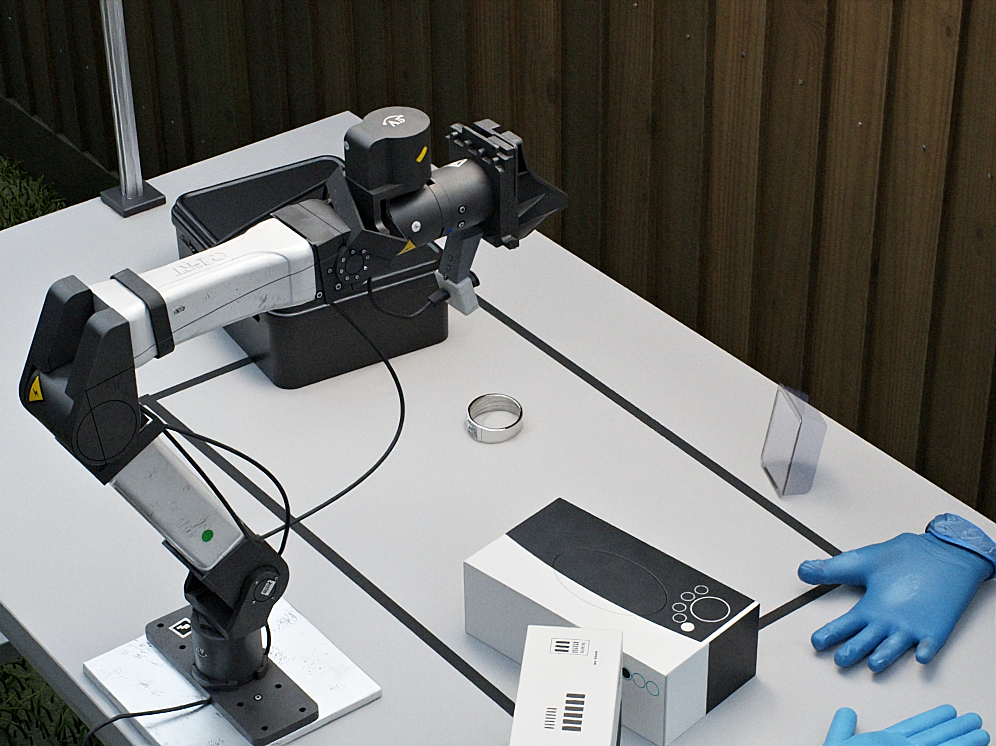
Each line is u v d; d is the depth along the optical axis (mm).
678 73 2893
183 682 2137
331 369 2565
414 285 2559
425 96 3358
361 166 1960
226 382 2567
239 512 2370
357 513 2365
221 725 2088
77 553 2318
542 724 1901
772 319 2922
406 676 2157
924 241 2644
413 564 2295
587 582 2133
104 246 2816
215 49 3764
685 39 2856
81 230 2849
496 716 2110
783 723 2096
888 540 2251
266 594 2067
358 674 2143
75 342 1889
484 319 2667
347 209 1965
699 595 2115
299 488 2402
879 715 2103
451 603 2244
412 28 3325
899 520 2342
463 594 2255
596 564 2154
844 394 2855
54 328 1875
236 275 1909
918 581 2209
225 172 2966
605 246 3154
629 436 2470
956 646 2180
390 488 2400
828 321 2838
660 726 2059
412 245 2011
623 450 2449
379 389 2551
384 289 2541
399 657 2179
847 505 2364
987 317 2606
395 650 2188
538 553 2169
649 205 3027
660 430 2478
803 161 2759
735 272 2940
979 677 2144
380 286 2541
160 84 4030
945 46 2509
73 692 2173
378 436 2477
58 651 2194
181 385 2563
